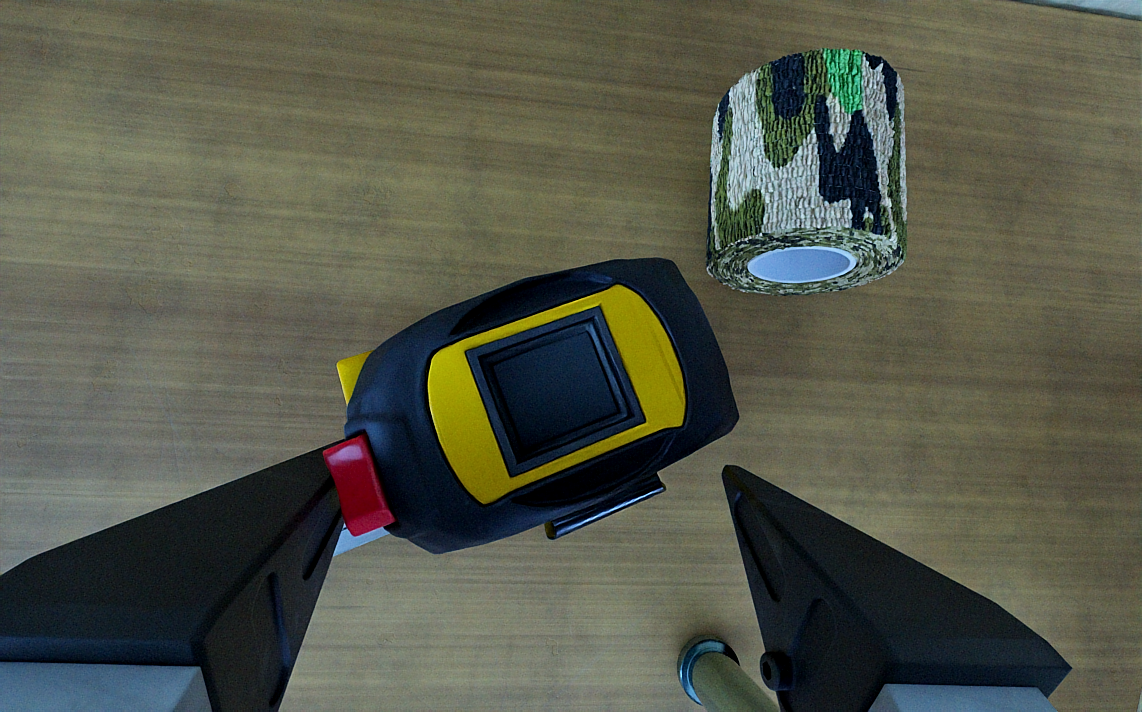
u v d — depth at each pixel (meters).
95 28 0.161
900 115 0.136
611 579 0.152
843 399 0.171
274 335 0.152
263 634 0.073
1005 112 0.199
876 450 0.169
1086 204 0.196
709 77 0.186
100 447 0.142
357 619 0.142
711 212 0.151
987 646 0.070
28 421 0.141
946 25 0.203
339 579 0.143
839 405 0.170
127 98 0.159
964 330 0.181
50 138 0.154
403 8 0.175
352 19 0.172
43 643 0.054
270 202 0.159
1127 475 0.179
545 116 0.175
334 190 0.162
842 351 0.174
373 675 0.140
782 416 0.167
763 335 0.171
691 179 0.178
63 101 0.156
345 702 0.139
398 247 0.161
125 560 0.065
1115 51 0.211
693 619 0.153
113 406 0.144
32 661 0.055
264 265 0.155
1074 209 0.195
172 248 0.153
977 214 0.190
